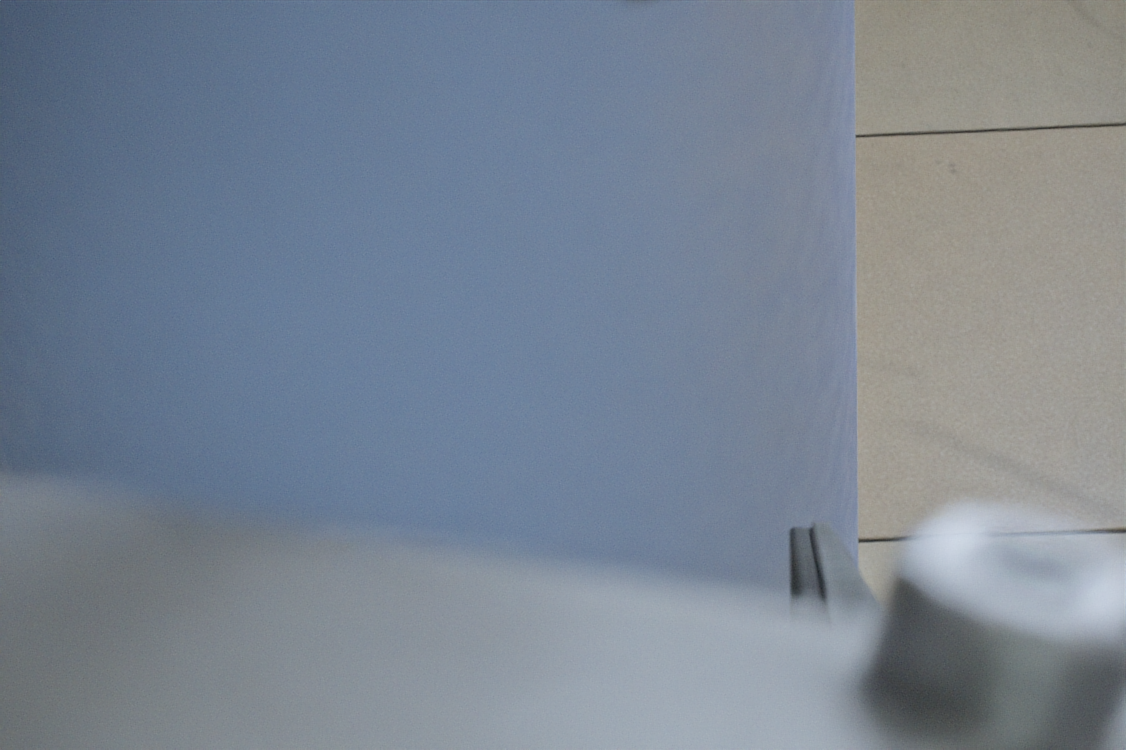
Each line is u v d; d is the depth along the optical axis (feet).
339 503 4.344
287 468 4.314
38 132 4.089
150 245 4.116
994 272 6.931
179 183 4.025
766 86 4.232
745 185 4.288
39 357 4.423
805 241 4.505
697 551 4.611
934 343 6.739
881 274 6.955
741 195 4.289
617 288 4.214
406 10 3.828
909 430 6.506
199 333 4.190
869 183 7.245
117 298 4.213
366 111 3.916
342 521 4.366
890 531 6.253
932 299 6.867
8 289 4.382
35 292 4.324
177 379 4.264
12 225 4.266
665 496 4.498
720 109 4.166
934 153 7.326
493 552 4.423
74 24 3.918
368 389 4.207
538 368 4.236
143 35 3.883
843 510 5.024
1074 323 6.761
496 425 4.277
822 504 4.887
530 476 4.352
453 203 4.025
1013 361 6.669
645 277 4.232
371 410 4.231
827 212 4.563
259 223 4.038
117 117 3.990
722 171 4.231
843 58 4.497
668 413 4.407
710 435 4.494
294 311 4.127
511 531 4.406
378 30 3.840
